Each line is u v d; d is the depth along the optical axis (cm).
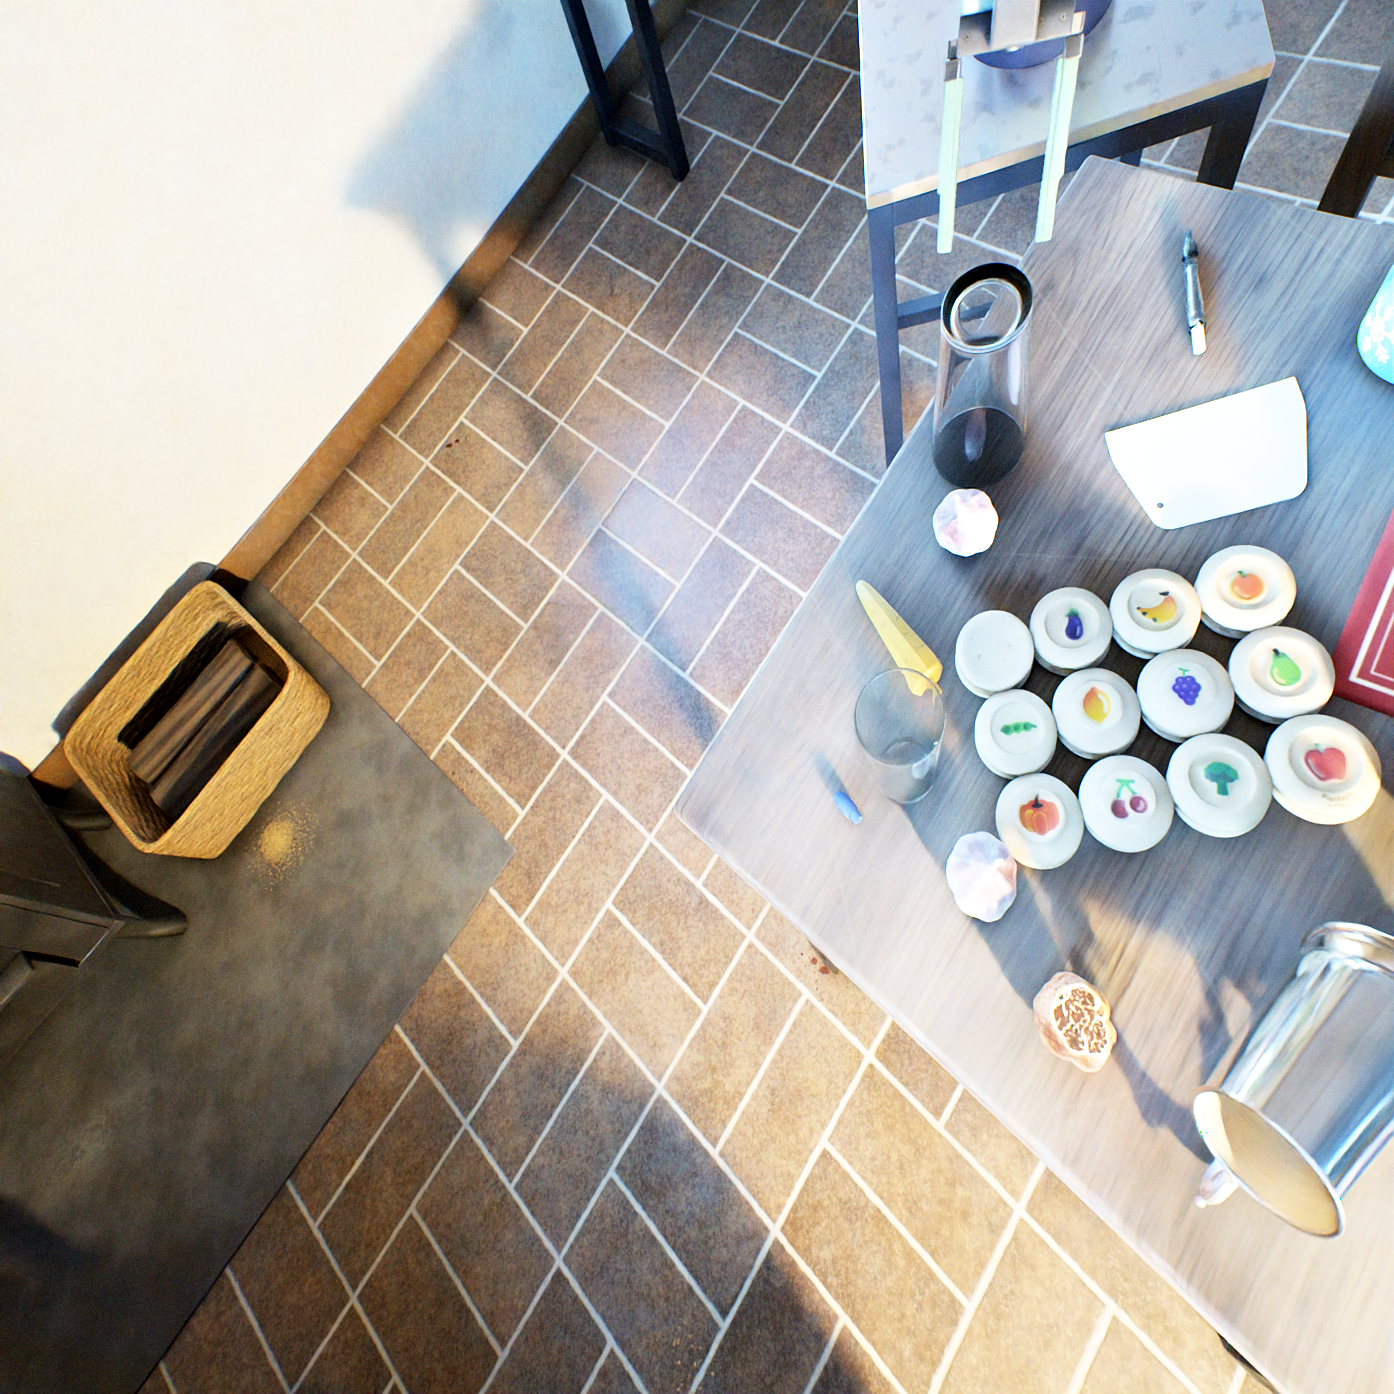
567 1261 139.8
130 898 188.4
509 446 207.4
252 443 201.2
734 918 151.2
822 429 183.7
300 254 192.6
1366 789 63.5
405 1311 144.4
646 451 195.3
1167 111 97.1
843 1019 140.5
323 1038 164.8
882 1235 129.1
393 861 174.3
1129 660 72.7
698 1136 140.5
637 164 229.4
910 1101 133.9
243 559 209.8
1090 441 80.8
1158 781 67.1
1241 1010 62.3
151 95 164.6
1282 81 181.1
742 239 209.8
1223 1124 56.6
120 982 181.5
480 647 188.4
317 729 190.5
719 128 225.2
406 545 204.9
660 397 199.8
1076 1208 124.3
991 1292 123.6
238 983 174.0
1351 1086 50.8
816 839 74.4
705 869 155.9
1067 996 60.9
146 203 169.9
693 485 188.1
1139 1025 63.4
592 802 167.2
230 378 192.2
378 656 195.2
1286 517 73.5
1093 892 67.1
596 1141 144.7
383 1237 149.4
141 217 170.1
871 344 187.9
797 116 218.6
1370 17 180.4
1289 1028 53.3
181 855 179.4
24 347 165.8
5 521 174.6
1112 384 82.2
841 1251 129.8
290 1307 149.9
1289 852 64.9
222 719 184.5
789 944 147.0
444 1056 157.4
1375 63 176.6
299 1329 148.2
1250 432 76.7
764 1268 131.8
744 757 79.0
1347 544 71.5
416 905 169.3
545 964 158.1
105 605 193.4
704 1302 132.5
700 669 171.1
